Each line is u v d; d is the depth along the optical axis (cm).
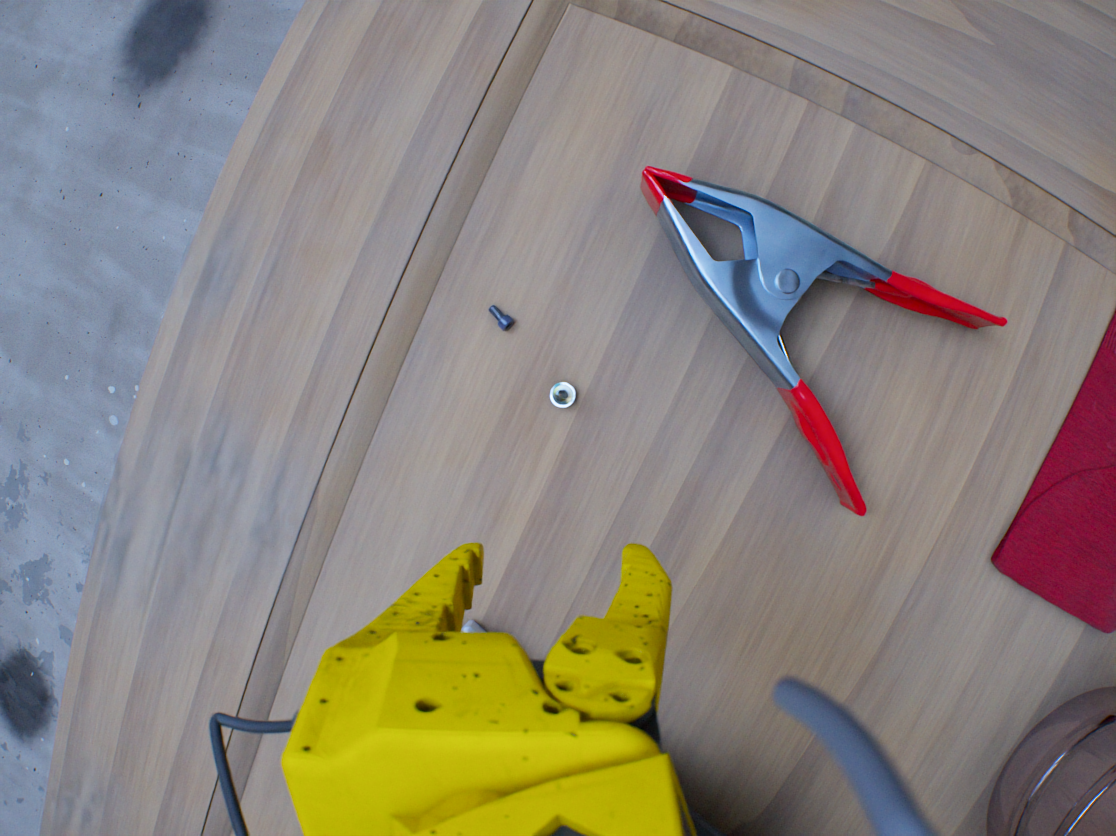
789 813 34.9
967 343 32.8
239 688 35.9
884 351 33.2
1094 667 33.1
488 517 35.2
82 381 113.9
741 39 32.1
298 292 34.3
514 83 33.5
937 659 33.8
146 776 36.9
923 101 31.3
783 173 33.1
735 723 34.9
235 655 35.8
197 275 34.7
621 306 34.1
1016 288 32.4
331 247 34.0
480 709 11.9
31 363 114.7
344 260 34.0
